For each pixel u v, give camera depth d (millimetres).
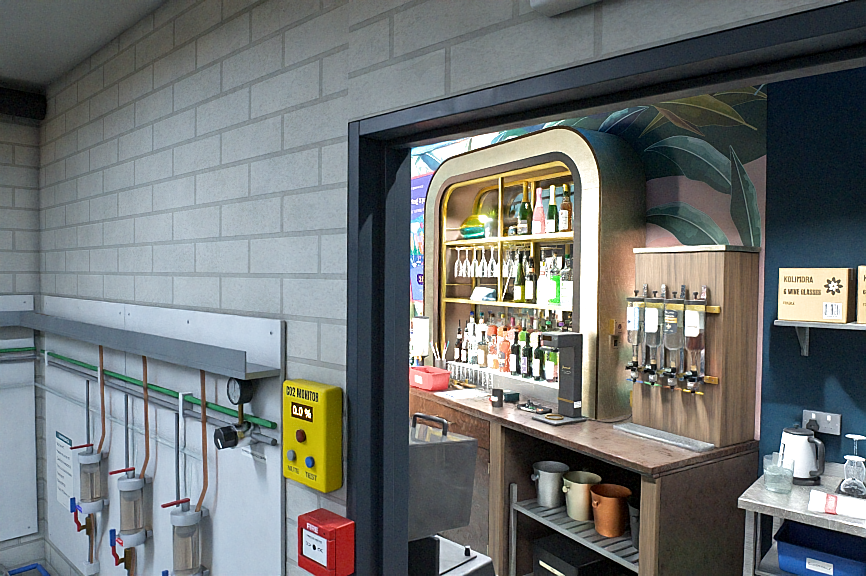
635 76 655
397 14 891
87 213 1787
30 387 2108
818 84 2679
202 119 1297
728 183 2996
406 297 1045
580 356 3247
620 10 657
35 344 2127
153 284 1475
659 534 2494
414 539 1227
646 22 637
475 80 794
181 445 1359
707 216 3099
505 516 3406
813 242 2705
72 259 1884
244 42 1179
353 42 958
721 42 589
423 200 5158
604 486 3094
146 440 1426
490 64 777
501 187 4061
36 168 2115
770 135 2817
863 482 2535
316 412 970
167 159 1415
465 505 1340
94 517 1756
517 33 748
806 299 2533
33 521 2121
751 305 2837
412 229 5392
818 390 2698
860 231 2583
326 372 1016
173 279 1400
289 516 1096
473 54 796
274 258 1116
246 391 1106
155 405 1450
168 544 1417
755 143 2873
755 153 2874
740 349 2800
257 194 1152
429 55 848
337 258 992
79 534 1852
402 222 1033
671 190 3285
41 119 2065
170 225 1407
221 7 1239
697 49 604
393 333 1007
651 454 2638
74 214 1867
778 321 2585
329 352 1009
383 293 991
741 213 2939
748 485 2827
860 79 2571
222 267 1246
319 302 1026
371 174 977
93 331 1527
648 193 3417
